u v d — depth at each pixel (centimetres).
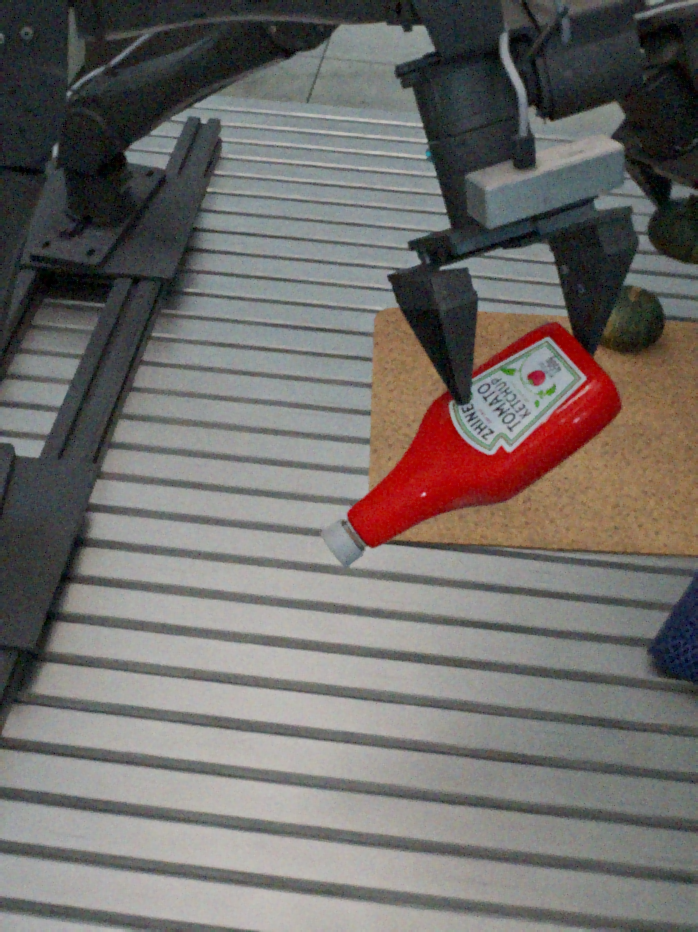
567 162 66.8
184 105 109.5
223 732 86.4
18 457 99.2
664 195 110.7
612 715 88.6
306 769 84.5
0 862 78.6
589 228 74.4
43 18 62.8
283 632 93.1
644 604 97.1
